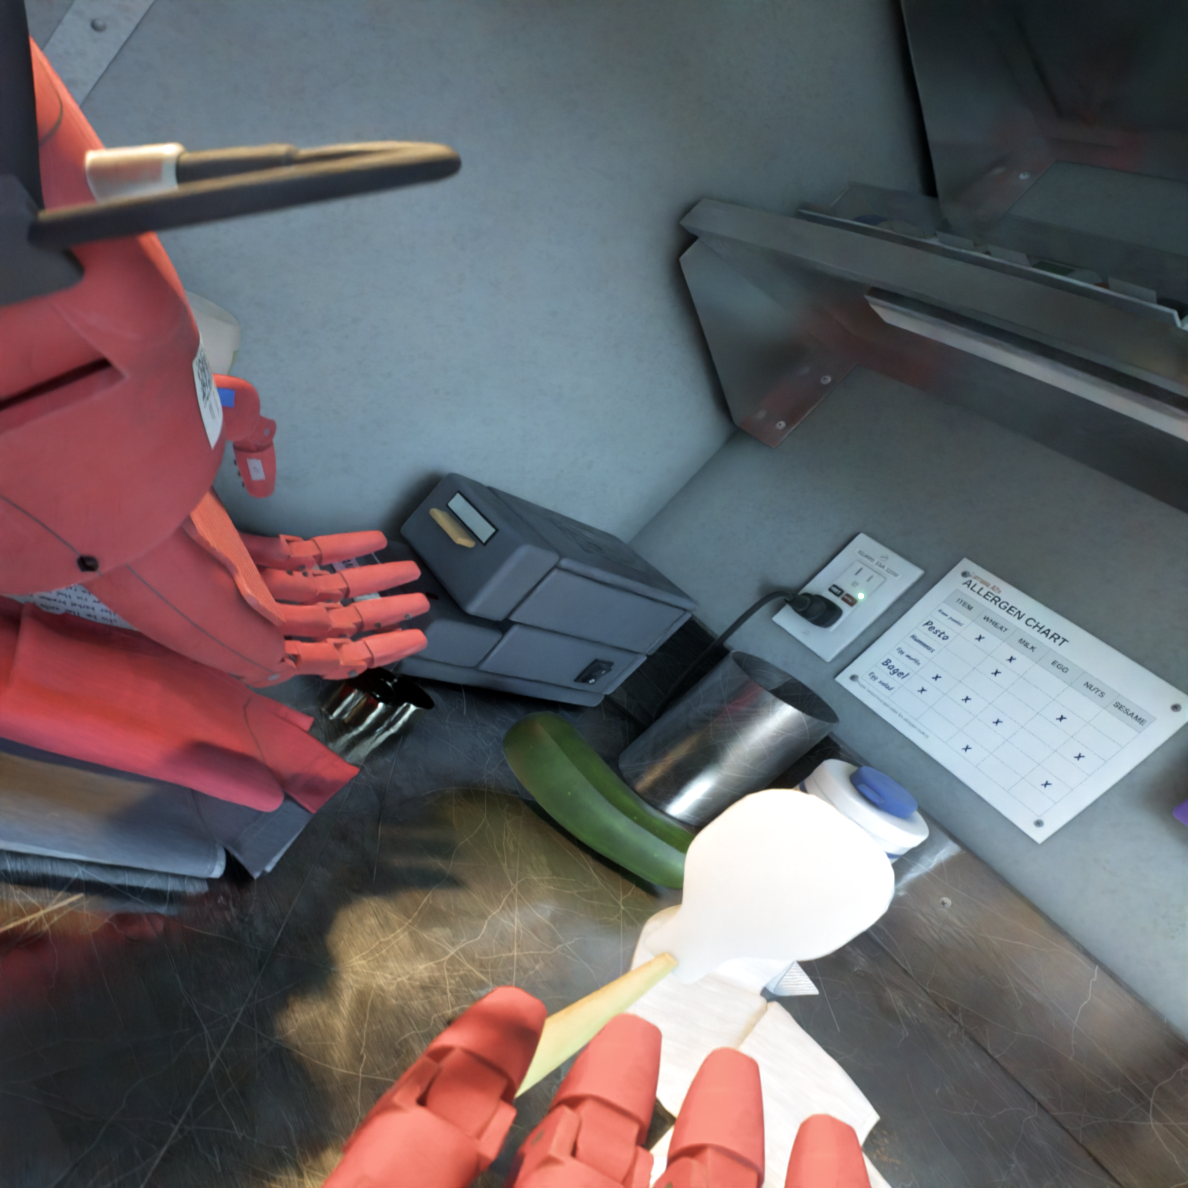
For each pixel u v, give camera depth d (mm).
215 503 244
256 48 389
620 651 609
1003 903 483
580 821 436
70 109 98
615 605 567
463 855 383
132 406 131
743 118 555
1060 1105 414
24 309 98
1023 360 419
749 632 702
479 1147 80
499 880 379
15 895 224
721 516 764
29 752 263
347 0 391
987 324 432
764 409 749
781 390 742
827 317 710
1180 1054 389
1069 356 396
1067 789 499
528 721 458
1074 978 439
